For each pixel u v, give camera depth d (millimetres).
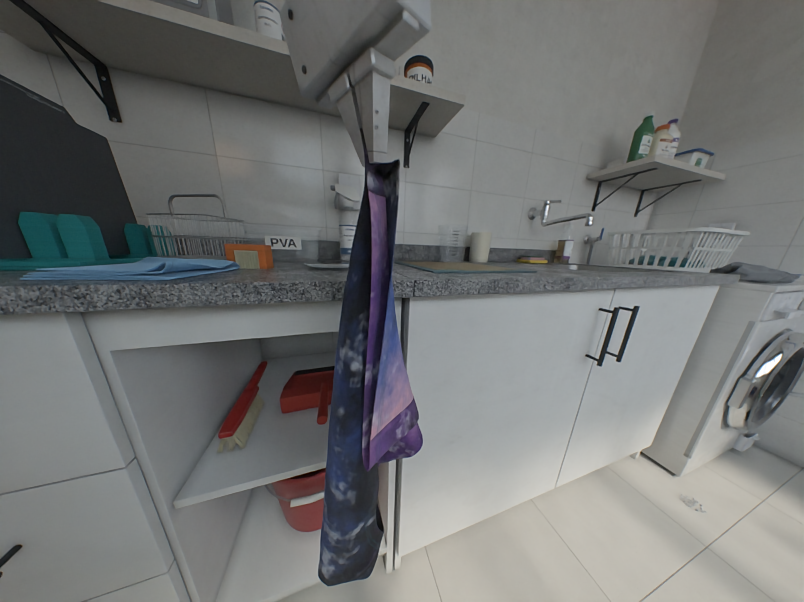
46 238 324
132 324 279
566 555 645
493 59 825
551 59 896
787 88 938
